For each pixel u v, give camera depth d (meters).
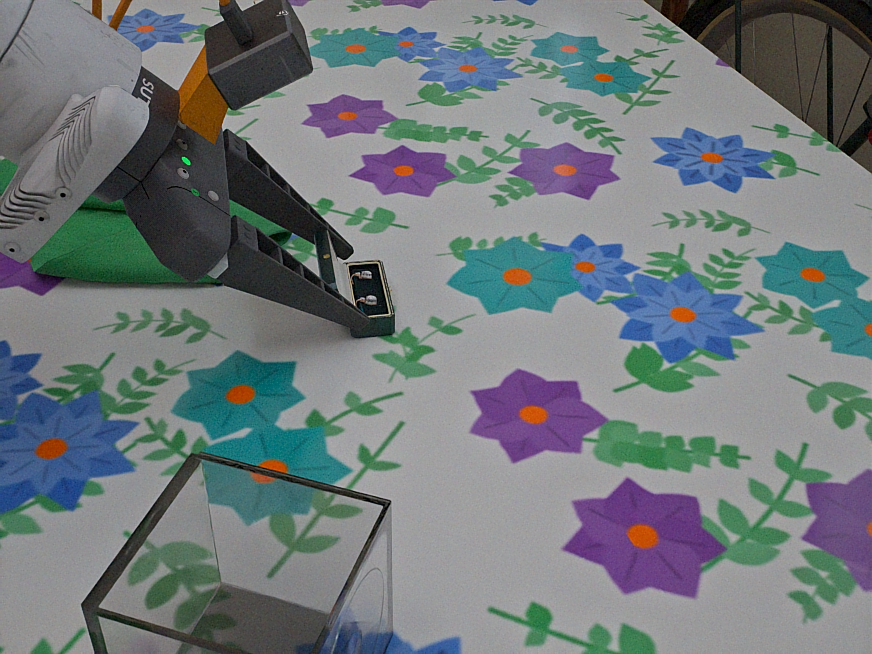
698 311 0.612
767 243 0.669
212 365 0.568
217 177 0.520
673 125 0.790
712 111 0.809
